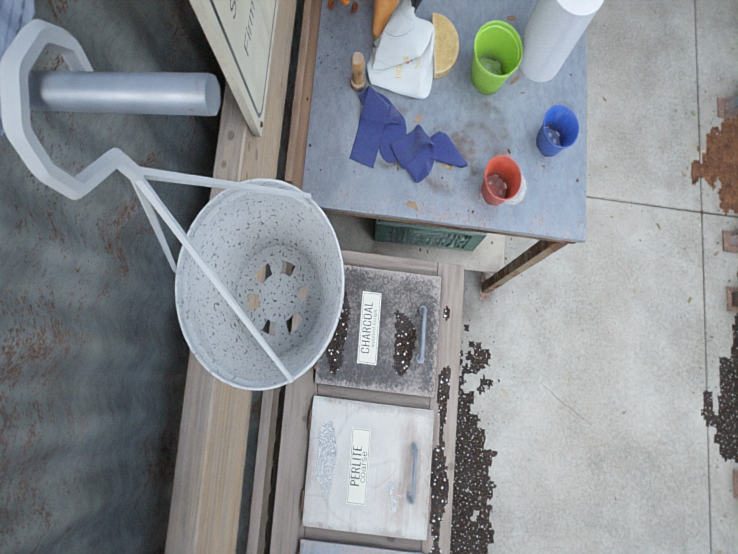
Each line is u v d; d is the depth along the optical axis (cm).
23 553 42.9
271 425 91.0
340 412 114.5
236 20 57.6
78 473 52.2
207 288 43.3
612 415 190.7
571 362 193.5
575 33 100.4
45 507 45.8
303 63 101.4
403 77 115.1
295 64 156.2
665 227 203.1
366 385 115.6
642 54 215.1
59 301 46.9
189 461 63.3
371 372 116.1
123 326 59.1
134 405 62.5
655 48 215.8
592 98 211.1
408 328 117.9
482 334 194.2
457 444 187.2
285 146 153.7
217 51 54.2
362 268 119.8
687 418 191.4
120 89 11.5
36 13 39.0
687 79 213.9
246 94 64.5
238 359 42.6
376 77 115.4
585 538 183.5
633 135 209.0
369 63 116.9
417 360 116.6
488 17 119.9
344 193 112.0
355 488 111.9
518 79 117.6
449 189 112.8
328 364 116.1
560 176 114.1
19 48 11.4
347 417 114.4
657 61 214.8
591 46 214.9
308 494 111.5
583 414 190.5
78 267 47.8
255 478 87.8
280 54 89.0
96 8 47.7
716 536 184.9
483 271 178.7
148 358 64.9
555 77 117.9
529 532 183.3
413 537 110.7
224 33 53.8
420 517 111.4
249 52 64.2
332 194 111.9
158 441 73.1
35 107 12.2
